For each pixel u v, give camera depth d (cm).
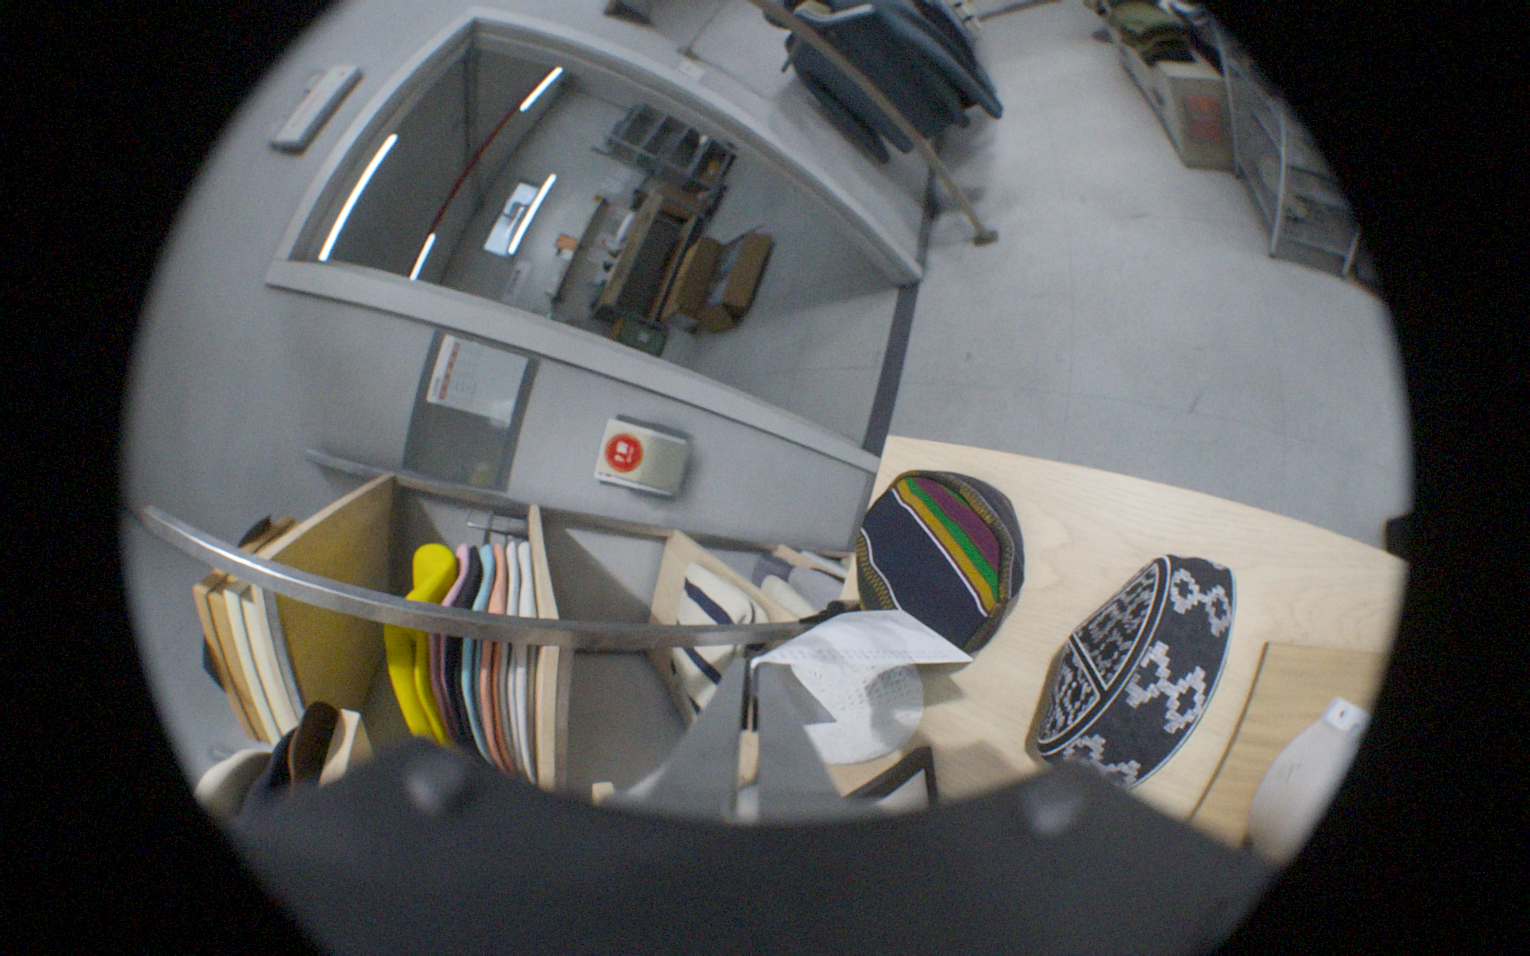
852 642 15.7
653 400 89.1
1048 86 78.4
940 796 31.7
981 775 29.2
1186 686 9.5
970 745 31.7
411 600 23.3
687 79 65.4
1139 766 9.9
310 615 19.4
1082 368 87.7
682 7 51.6
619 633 35.8
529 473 74.2
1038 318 101.0
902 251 133.2
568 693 33.2
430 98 75.3
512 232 324.4
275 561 13.3
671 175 391.7
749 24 66.5
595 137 334.2
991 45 99.8
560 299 381.2
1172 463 61.7
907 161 128.8
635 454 86.6
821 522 133.9
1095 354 83.9
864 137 100.9
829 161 103.5
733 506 109.8
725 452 104.6
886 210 125.3
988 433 113.4
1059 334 94.5
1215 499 17.1
